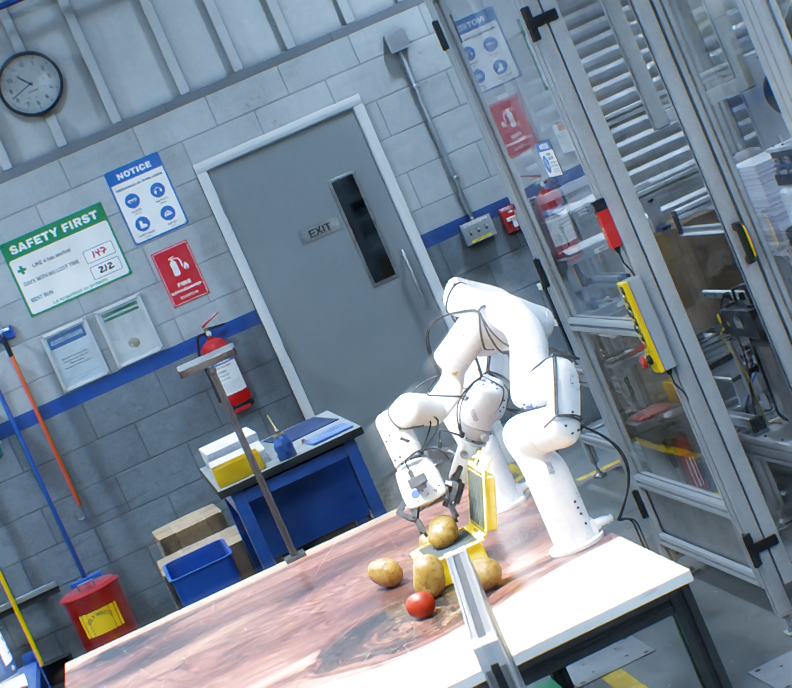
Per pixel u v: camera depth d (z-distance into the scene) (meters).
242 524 8.097
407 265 10.020
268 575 5.335
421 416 4.456
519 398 4.185
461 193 10.121
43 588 9.785
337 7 10.033
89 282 9.837
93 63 9.803
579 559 4.083
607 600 3.699
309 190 9.972
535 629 3.716
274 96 9.965
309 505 7.713
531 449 4.135
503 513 4.830
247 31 9.957
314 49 9.991
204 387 9.962
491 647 2.750
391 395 10.089
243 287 9.976
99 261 9.841
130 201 9.856
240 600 5.167
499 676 2.758
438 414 4.505
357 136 10.004
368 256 10.034
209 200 9.868
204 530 8.917
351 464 7.391
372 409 10.075
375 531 5.296
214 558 8.121
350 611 4.509
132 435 9.908
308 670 4.146
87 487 9.878
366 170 10.019
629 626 3.661
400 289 10.075
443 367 4.410
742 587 6.442
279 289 9.965
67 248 9.811
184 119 9.890
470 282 4.924
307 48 9.985
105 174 9.829
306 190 9.969
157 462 9.935
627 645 6.349
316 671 4.110
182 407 9.946
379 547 5.068
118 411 9.890
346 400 10.049
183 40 9.902
